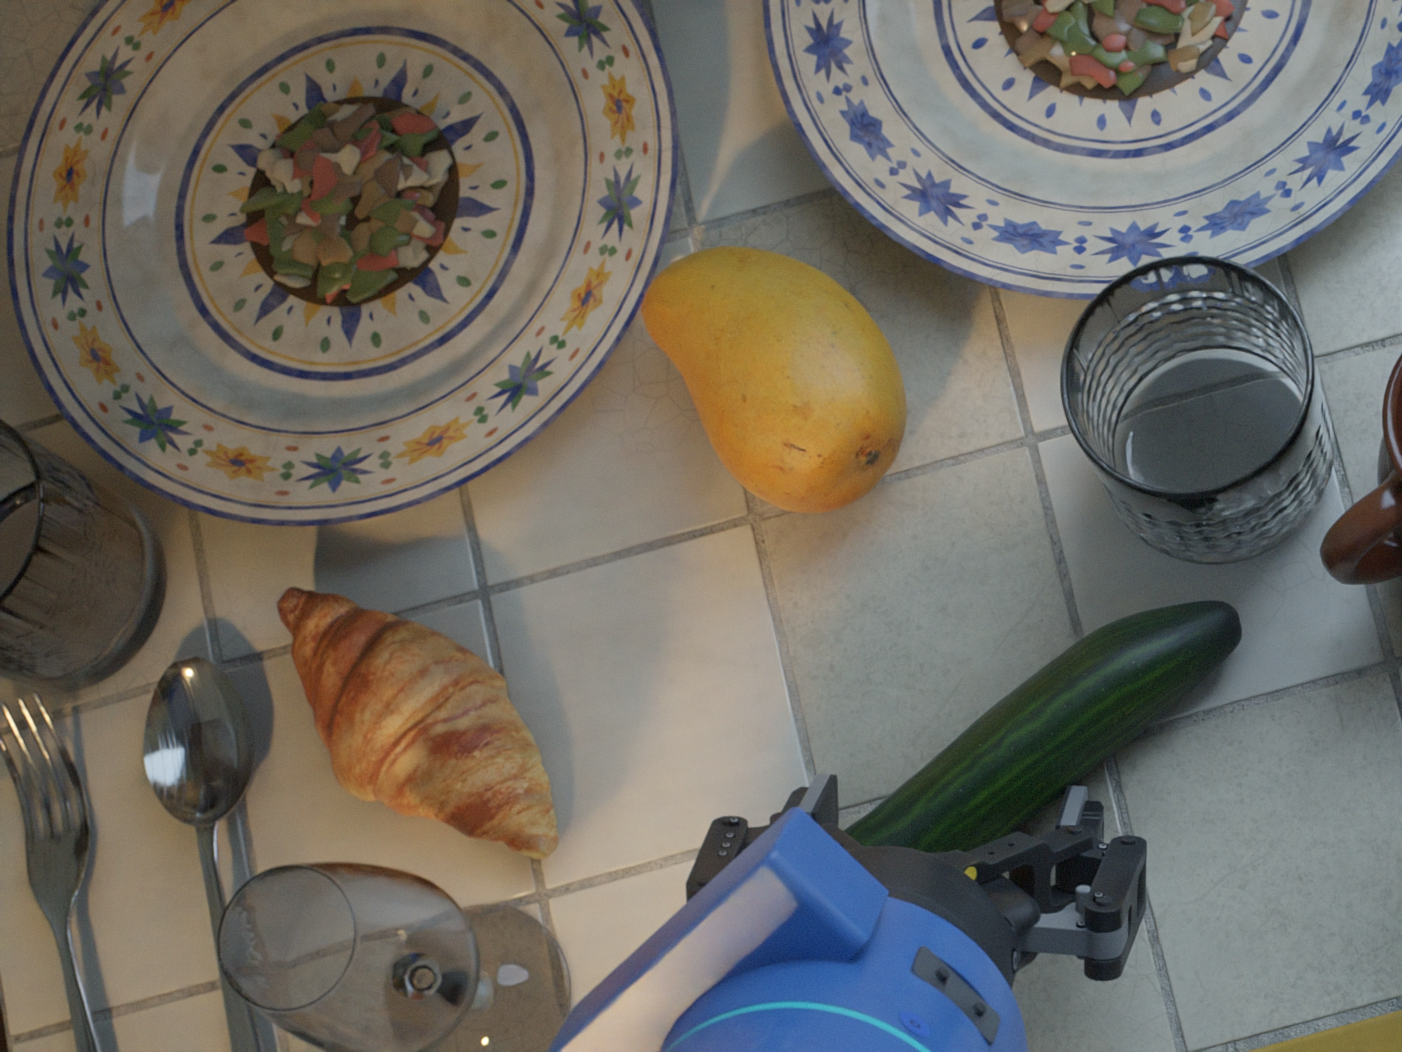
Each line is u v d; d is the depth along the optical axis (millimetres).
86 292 1002
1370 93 977
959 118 1000
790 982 712
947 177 984
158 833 983
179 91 1022
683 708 976
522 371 981
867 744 968
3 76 1049
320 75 1025
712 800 969
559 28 1008
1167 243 971
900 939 744
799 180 1013
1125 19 993
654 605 985
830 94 992
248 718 976
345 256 999
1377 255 989
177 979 971
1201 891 949
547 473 998
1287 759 956
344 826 978
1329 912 944
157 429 988
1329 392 980
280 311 1007
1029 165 994
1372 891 945
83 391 992
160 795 974
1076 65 995
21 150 1012
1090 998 945
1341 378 981
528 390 979
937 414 991
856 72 995
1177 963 945
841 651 976
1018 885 887
